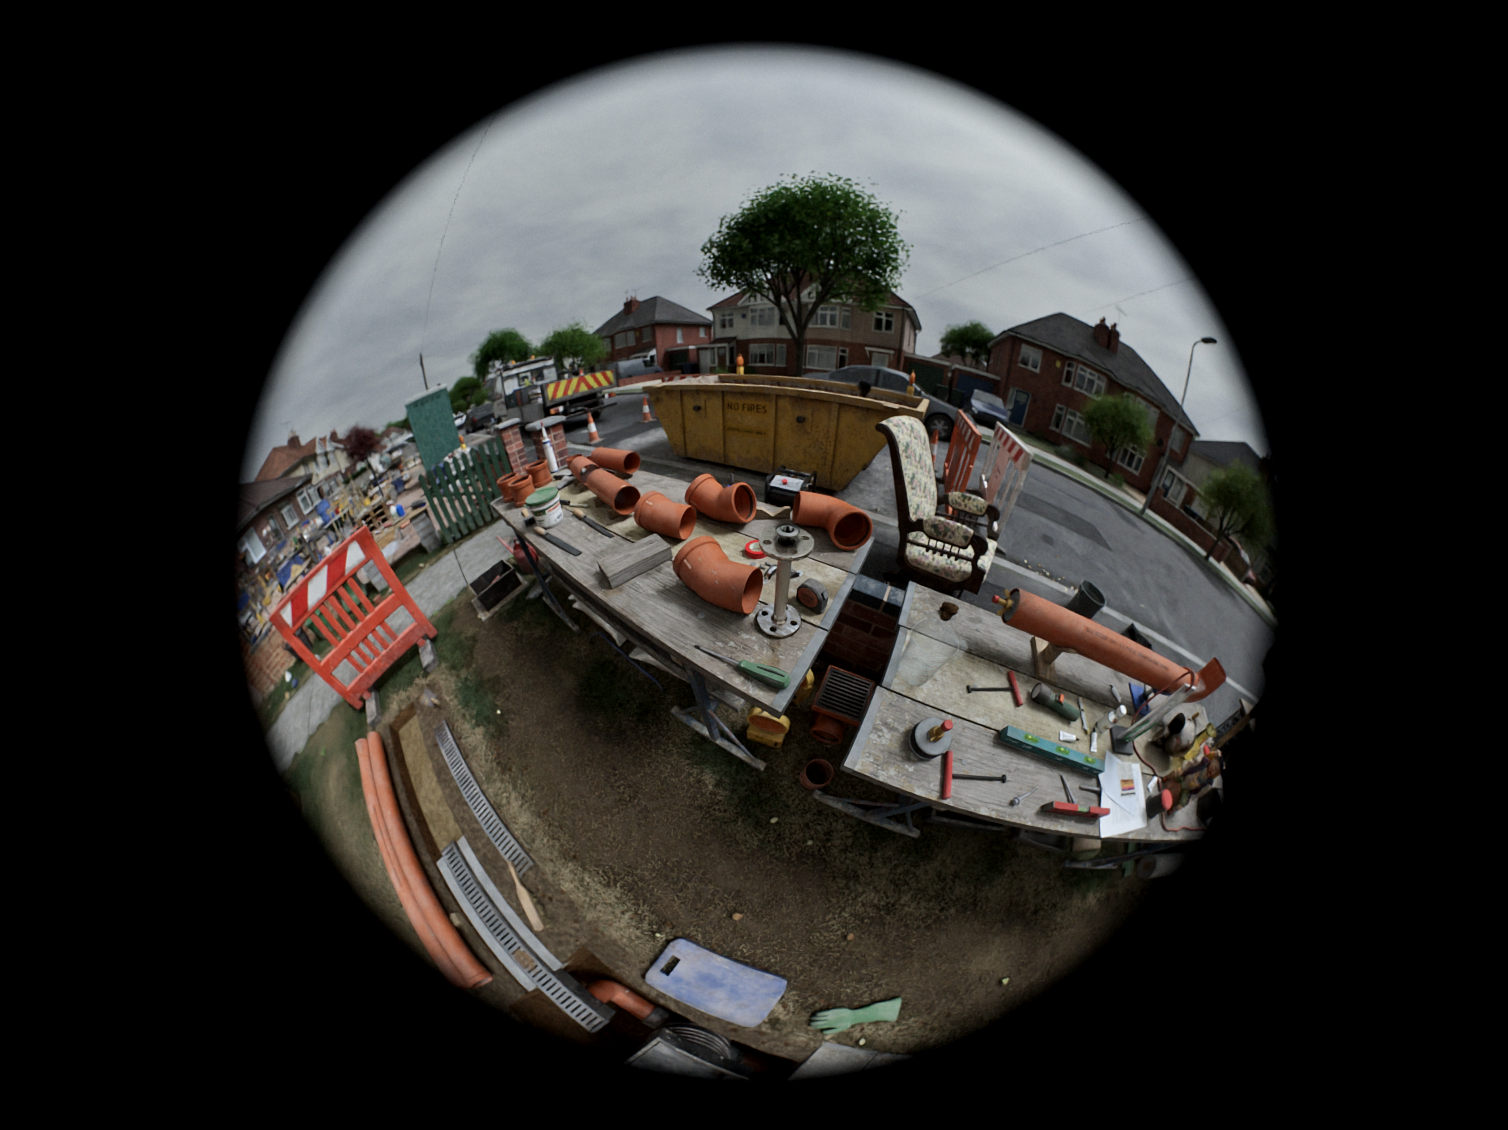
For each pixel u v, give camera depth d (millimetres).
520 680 1245
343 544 593
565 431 6147
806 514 908
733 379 4319
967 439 2045
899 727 563
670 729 1149
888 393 3267
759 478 3240
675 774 994
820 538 935
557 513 992
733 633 642
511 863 488
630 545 823
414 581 1779
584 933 378
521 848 582
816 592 655
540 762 931
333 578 541
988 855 573
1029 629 589
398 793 480
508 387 6027
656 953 377
